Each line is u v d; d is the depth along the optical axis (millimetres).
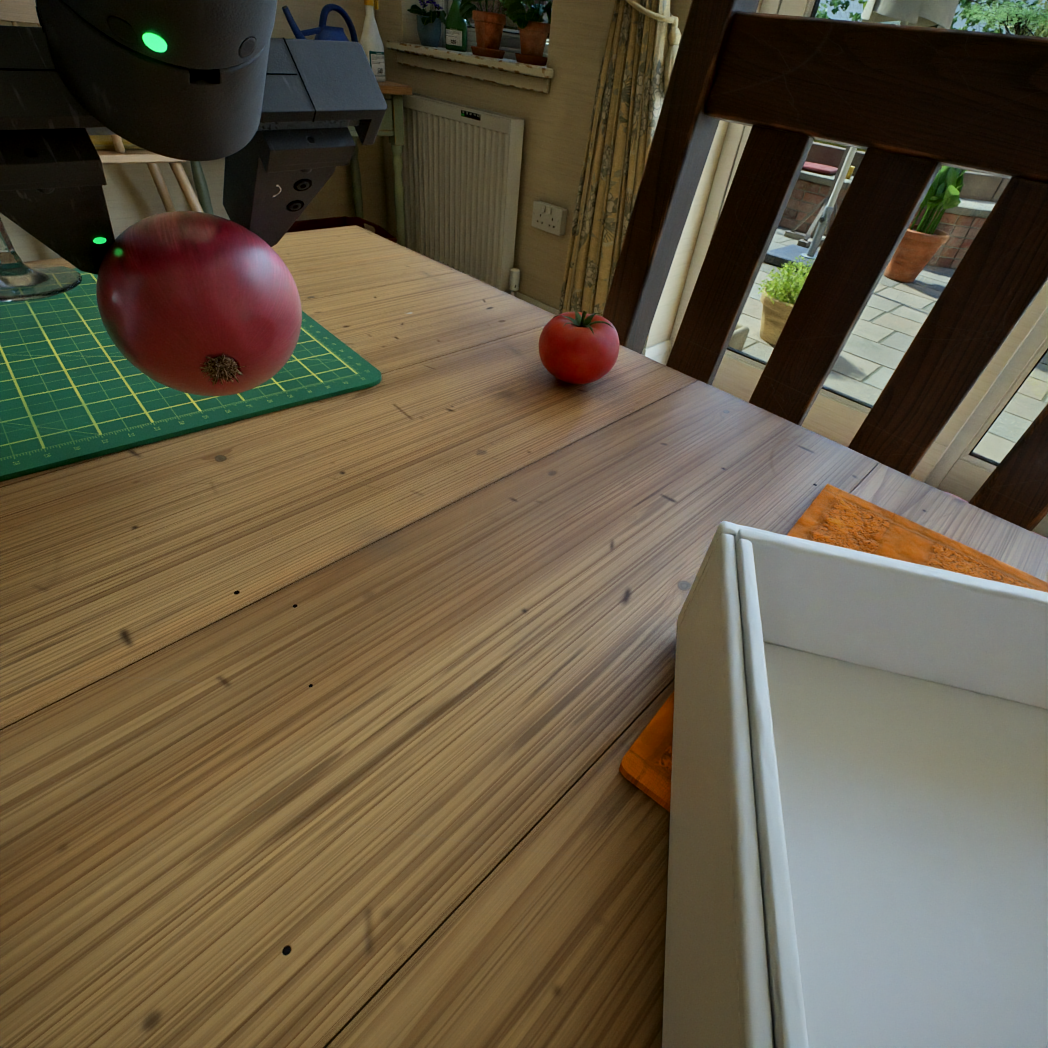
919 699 214
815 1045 136
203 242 230
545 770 196
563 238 2085
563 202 2020
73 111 167
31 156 170
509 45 2098
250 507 281
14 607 223
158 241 224
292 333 271
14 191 185
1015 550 323
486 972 152
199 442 317
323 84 207
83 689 200
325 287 513
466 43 2118
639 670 232
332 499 292
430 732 202
